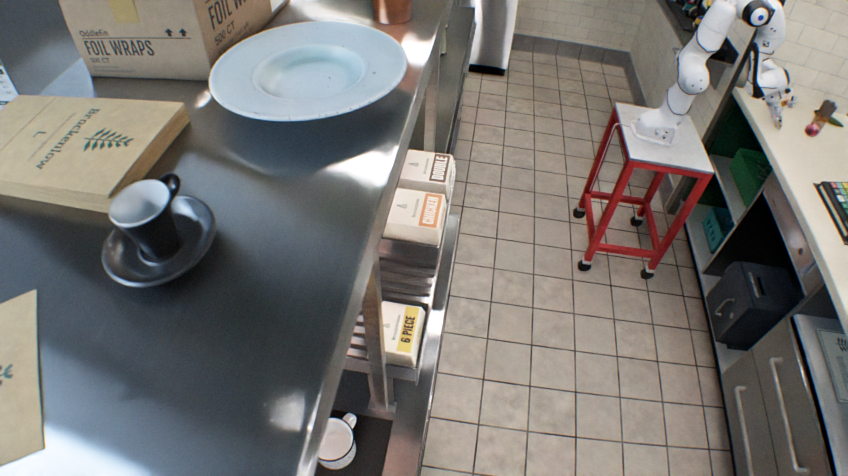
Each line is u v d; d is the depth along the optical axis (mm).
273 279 450
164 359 388
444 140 1616
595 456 1803
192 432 349
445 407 1933
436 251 1051
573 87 3619
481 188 2799
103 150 529
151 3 587
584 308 2274
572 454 1809
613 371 2055
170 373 380
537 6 3664
